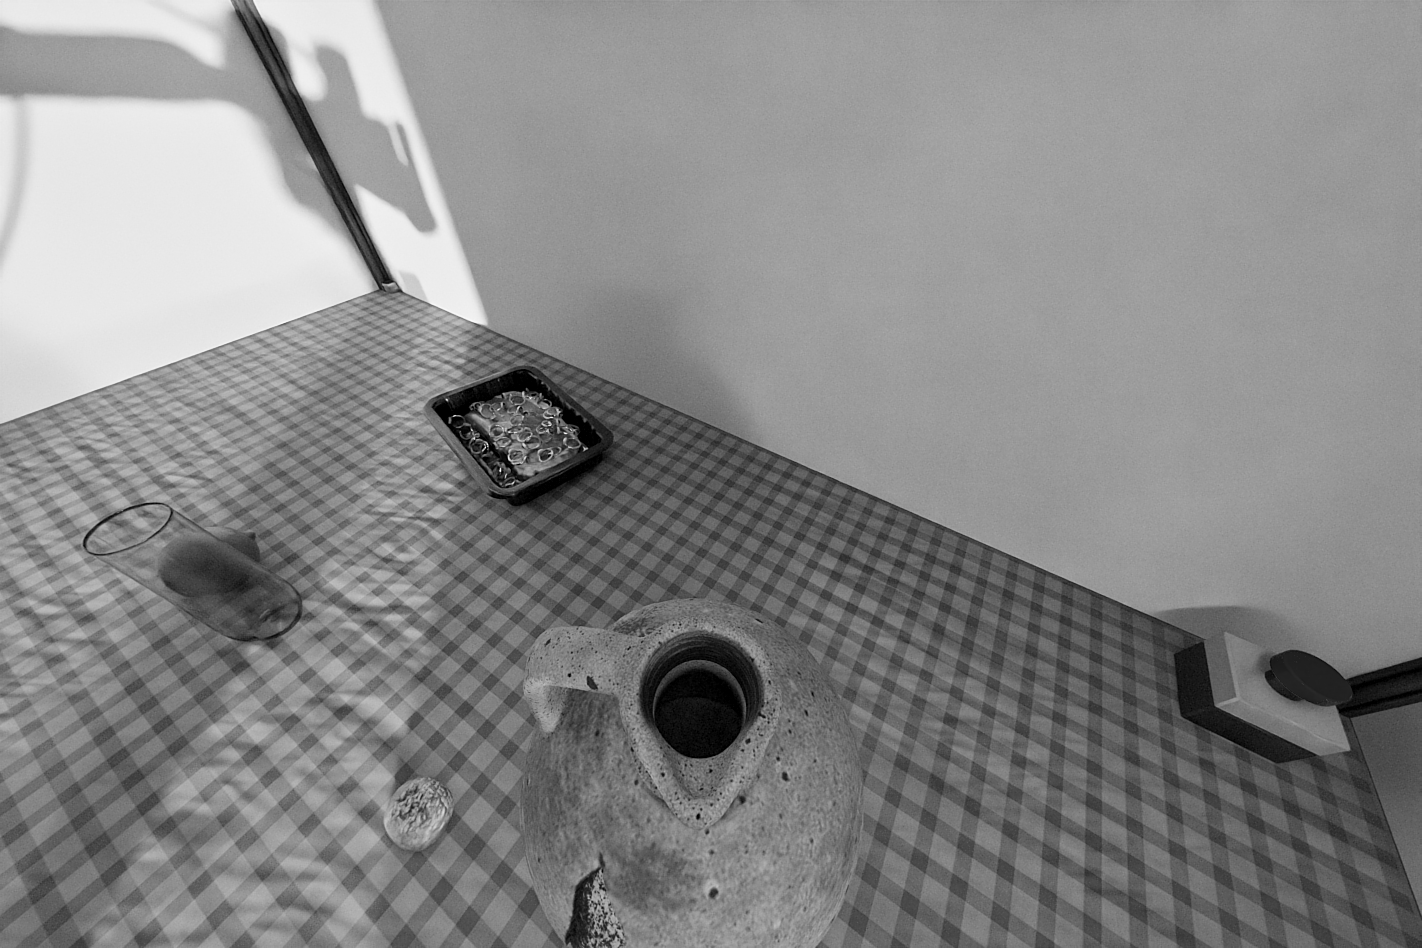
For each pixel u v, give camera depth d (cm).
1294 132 23.2
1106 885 30.3
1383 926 29.5
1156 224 27.8
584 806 18.7
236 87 60.8
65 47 49.5
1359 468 29.8
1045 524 44.4
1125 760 35.6
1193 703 37.4
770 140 36.2
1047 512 43.5
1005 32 26.2
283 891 28.5
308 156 69.6
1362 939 29.0
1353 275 25.0
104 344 60.5
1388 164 22.3
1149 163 26.4
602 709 20.6
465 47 45.7
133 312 61.5
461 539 47.3
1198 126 24.6
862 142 33.1
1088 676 40.1
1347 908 30.1
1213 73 23.3
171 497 49.5
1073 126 27.1
